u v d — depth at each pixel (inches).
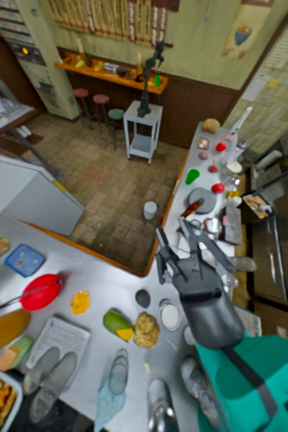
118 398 14.40
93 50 68.16
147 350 17.62
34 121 101.11
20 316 17.13
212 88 62.42
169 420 12.77
